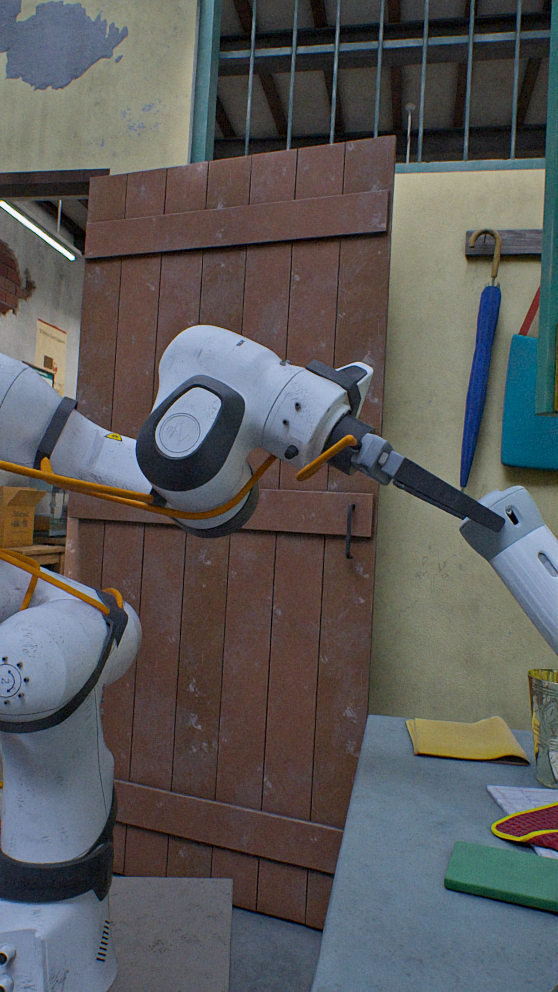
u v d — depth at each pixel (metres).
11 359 0.678
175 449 0.602
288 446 0.628
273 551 1.835
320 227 1.822
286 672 1.807
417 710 1.900
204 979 0.720
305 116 3.873
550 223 0.839
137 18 2.136
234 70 3.185
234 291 1.916
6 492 4.478
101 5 2.160
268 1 3.009
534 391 1.826
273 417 0.624
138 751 1.946
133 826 1.940
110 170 2.130
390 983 0.462
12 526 4.178
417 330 1.944
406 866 0.617
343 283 1.806
